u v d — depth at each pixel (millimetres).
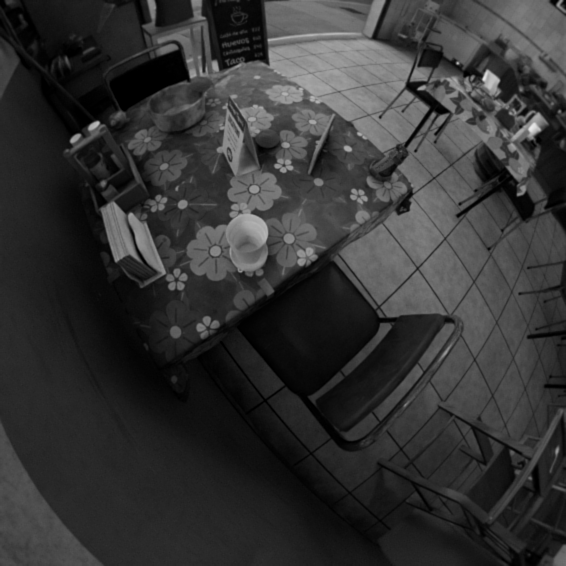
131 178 499
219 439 612
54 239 410
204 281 465
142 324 431
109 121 506
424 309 1287
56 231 433
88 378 304
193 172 529
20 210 299
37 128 460
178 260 471
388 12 1916
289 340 735
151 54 1101
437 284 1338
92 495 149
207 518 280
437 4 1574
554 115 708
